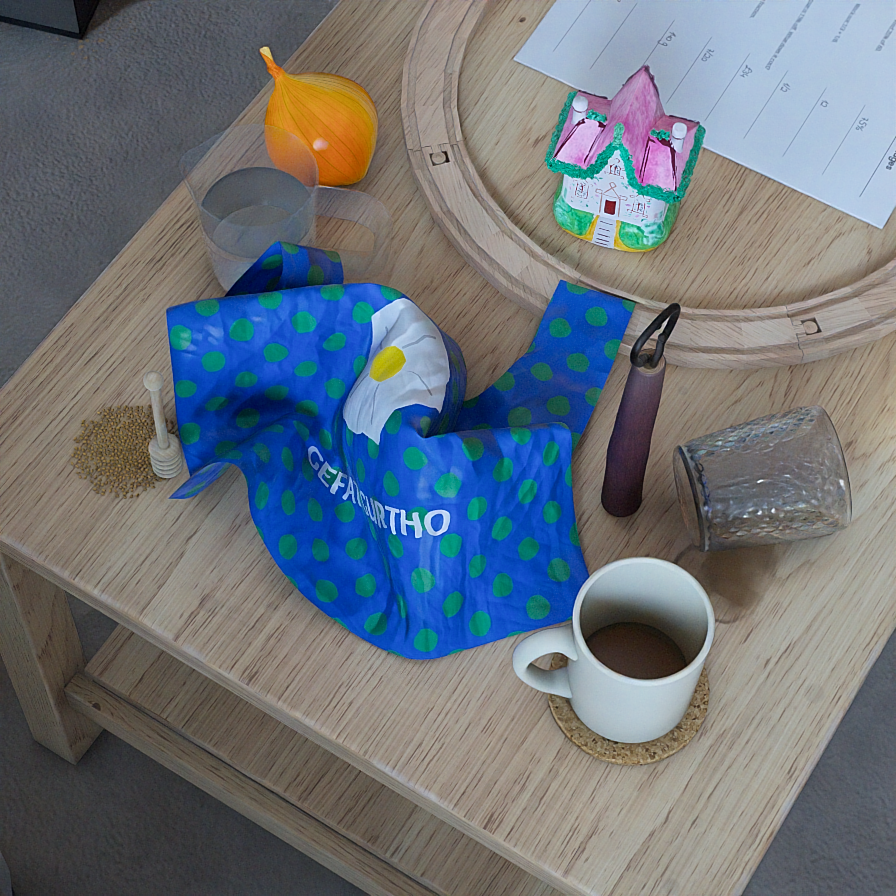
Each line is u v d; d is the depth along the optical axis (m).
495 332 1.420
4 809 1.704
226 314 1.319
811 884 1.686
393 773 1.261
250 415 1.375
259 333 1.323
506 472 1.280
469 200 1.461
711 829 1.247
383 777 1.271
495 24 1.557
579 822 1.247
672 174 1.394
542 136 1.505
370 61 1.537
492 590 1.306
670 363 1.410
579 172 1.402
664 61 1.540
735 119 1.514
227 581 1.322
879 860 1.698
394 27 1.554
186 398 1.347
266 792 1.574
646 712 1.219
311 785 1.562
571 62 1.537
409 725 1.276
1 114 2.062
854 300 1.425
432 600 1.279
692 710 1.278
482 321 1.425
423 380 1.282
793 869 1.692
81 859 1.684
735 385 1.403
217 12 2.133
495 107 1.518
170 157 2.040
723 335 1.409
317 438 1.361
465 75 1.532
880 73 1.538
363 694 1.286
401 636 1.292
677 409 1.393
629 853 1.238
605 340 1.403
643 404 1.235
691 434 1.383
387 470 1.270
